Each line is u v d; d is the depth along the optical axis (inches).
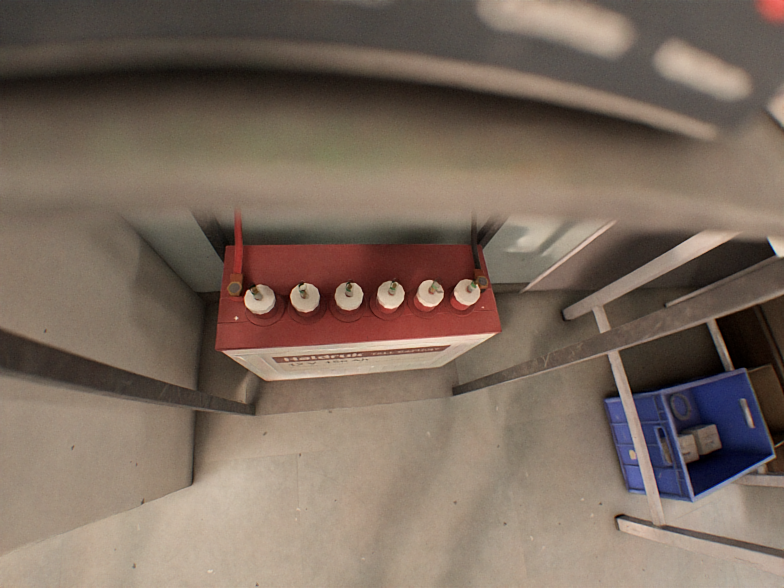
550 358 19.29
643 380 45.51
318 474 32.86
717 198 3.28
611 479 38.56
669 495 32.17
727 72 2.15
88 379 9.16
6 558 23.22
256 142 2.22
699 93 2.37
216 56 2.07
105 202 2.09
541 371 20.36
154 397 13.18
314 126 2.39
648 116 2.96
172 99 2.25
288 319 20.54
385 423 36.30
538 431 39.35
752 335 47.46
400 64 2.30
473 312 23.41
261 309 18.52
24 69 2.12
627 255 39.01
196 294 34.60
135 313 22.72
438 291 21.27
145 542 26.94
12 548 10.60
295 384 32.98
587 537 35.13
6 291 11.81
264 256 21.92
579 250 36.12
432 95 2.84
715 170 3.56
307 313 19.99
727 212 3.28
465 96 2.94
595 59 2.10
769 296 8.44
